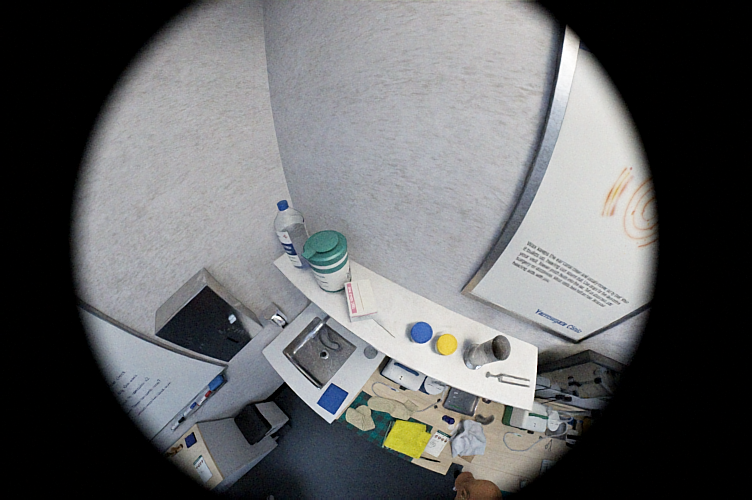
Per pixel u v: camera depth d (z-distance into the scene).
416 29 0.074
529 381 0.145
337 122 0.254
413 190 0.259
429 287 0.377
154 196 0.143
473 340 0.290
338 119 0.249
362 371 0.599
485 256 0.232
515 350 0.227
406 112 0.178
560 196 0.091
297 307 0.839
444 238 0.273
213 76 0.128
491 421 0.285
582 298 0.090
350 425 0.426
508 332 0.266
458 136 0.158
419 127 0.184
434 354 0.285
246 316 0.425
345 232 0.463
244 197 0.396
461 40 0.062
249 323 0.441
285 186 0.518
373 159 0.267
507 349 0.180
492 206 0.182
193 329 0.235
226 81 0.163
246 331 0.433
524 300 0.196
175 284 0.235
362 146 0.262
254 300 0.552
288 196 0.549
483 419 0.320
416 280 0.393
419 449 0.278
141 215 0.120
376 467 0.384
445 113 0.148
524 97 0.067
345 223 0.437
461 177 0.192
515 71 0.053
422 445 0.295
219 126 0.226
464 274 0.284
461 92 0.115
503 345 0.196
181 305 0.210
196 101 0.135
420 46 0.093
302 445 0.518
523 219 0.148
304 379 0.545
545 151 0.082
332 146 0.301
